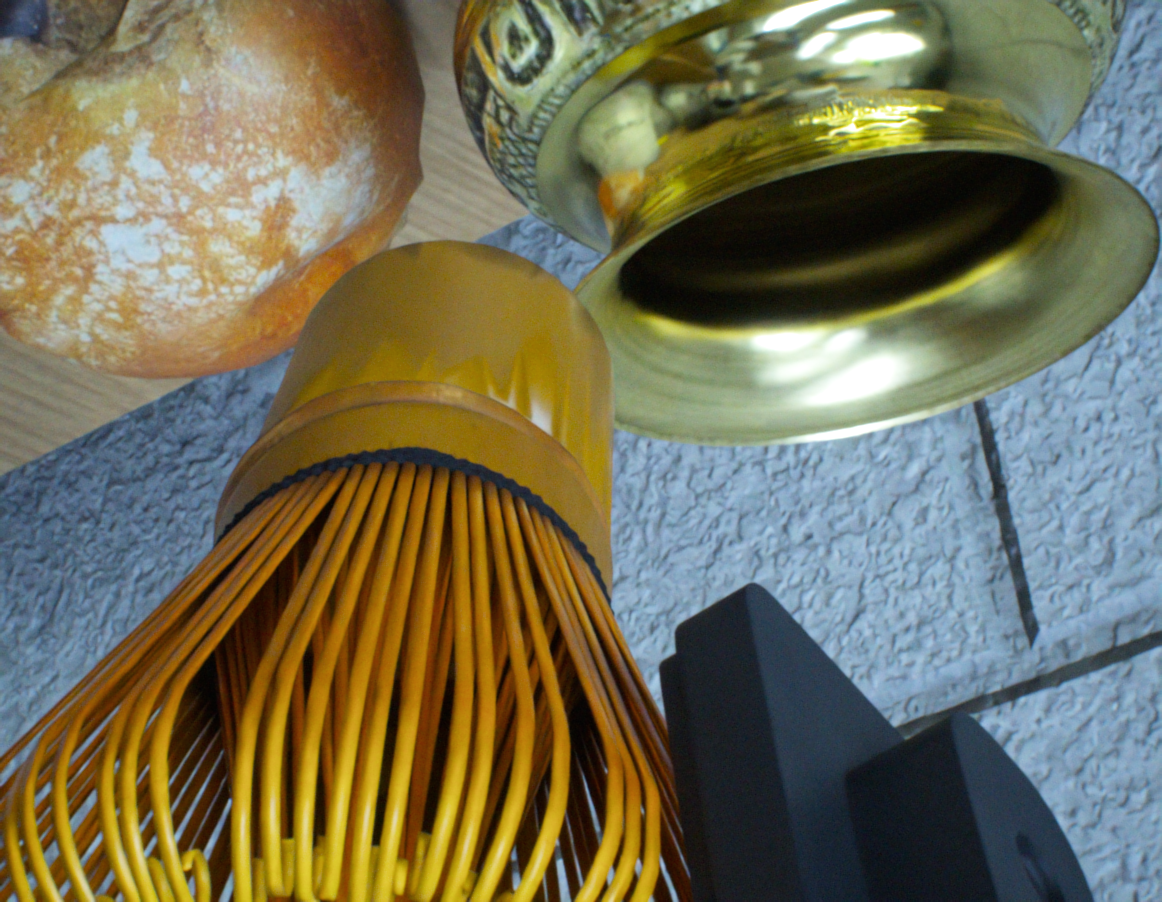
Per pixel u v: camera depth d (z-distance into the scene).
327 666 0.145
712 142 0.409
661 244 0.489
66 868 0.138
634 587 0.615
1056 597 0.553
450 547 0.188
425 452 0.193
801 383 0.470
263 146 0.462
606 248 0.468
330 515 0.178
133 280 0.469
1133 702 0.537
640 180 0.420
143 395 0.642
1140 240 0.428
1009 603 0.558
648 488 0.620
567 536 0.194
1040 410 0.566
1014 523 0.562
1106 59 0.442
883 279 0.470
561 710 0.149
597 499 0.207
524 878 0.137
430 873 0.137
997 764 0.152
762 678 0.147
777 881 0.136
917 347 0.467
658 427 0.463
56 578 0.727
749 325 0.467
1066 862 0.154
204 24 0.459
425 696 0.176
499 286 0.223
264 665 0.147
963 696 0.559
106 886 0.687
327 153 0.468
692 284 0.464
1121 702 0.538
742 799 0.142
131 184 0.459
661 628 0.608
